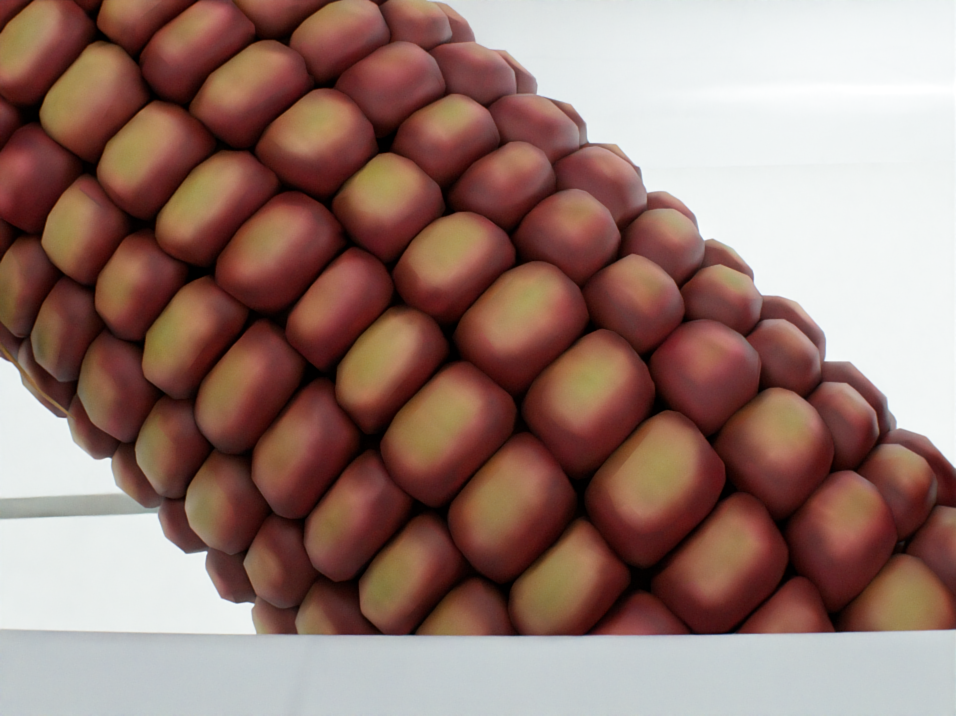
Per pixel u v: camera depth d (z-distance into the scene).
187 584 0.224
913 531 0.113
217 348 0.113
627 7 0.187
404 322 0.109
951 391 0.234
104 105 0.113
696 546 0.106
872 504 0.109
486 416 0.108
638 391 0.109
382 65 0.115
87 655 0.073
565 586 0.106
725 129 0.198
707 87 0.188
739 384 0.111
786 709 0.069
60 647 0.074
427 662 0.073
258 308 0.112
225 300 0.112
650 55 0.187
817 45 0.189
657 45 0.187
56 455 0.227
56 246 0.115
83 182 0.114
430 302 0.110
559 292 0.110
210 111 0.113
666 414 0.109
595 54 0.187
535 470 0.107
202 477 0.116
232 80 0.112
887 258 0.234
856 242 0.234
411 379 0.109
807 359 0.115
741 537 0.106
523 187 0.114
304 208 0.111
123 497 0.227
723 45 0.188
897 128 0.202
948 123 0.199
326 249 0.111
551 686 0.071
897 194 0.234
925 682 0.071
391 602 0.110
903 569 0.109
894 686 0.071
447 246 0.110
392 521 0.110
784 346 0.115
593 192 0.118
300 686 0.071
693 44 0.188
